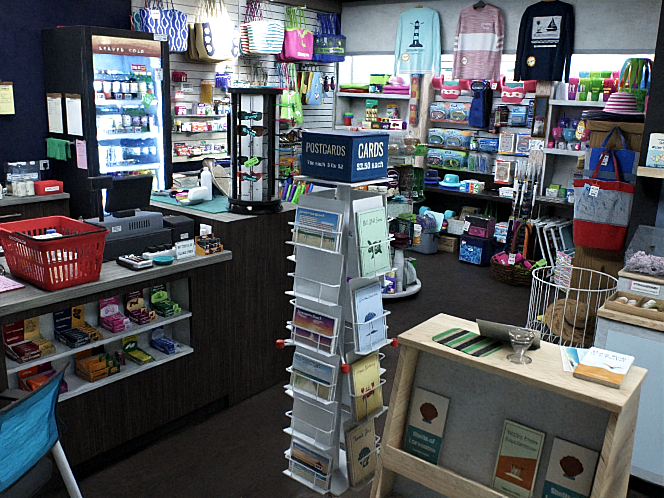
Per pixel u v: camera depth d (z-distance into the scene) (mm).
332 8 7380
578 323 3402
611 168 3504
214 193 3873
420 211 7388
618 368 1384
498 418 1490
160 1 5534
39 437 1931
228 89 3271
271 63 6877
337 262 1671
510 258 5788
